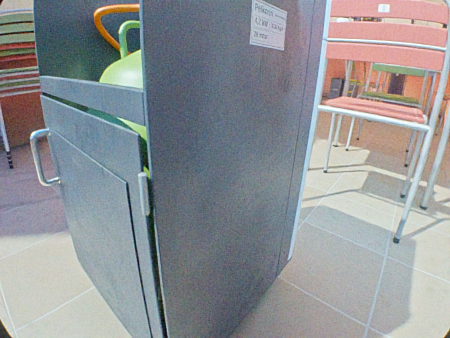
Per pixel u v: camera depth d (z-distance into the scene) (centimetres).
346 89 178.6
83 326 52.5
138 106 20.0
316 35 42.4
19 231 80.8
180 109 22.0
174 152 22.7
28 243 75.9
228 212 33.4
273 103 35.8
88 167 30.7
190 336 34.0
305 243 85.9
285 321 57.9
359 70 505.3
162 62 19.2
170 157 22.5
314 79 46.7
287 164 46.5
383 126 287.5
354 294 65.3
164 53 19.1
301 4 35.1
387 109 93.5
